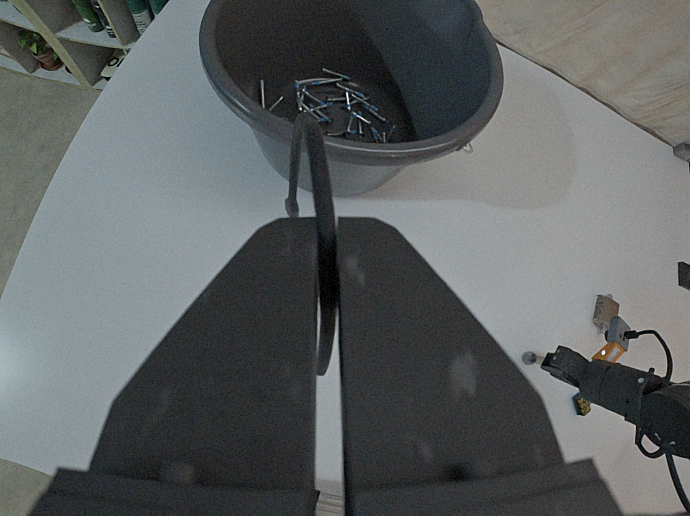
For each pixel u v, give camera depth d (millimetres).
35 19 1059
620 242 629
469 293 554
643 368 577
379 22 482
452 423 52
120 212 508
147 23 1084
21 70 1429
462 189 592
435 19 431
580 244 608
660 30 535
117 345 468
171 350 63
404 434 51
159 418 52
